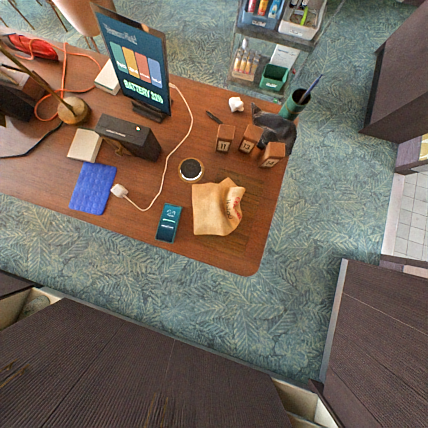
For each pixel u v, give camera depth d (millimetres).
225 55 1532
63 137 435
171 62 1524
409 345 727
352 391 881
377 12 1596
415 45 1138
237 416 741
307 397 1008
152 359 879
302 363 1140
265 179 413
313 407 1000
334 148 1383
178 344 1038
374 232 1274
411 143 1290
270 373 1110
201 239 389
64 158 426
